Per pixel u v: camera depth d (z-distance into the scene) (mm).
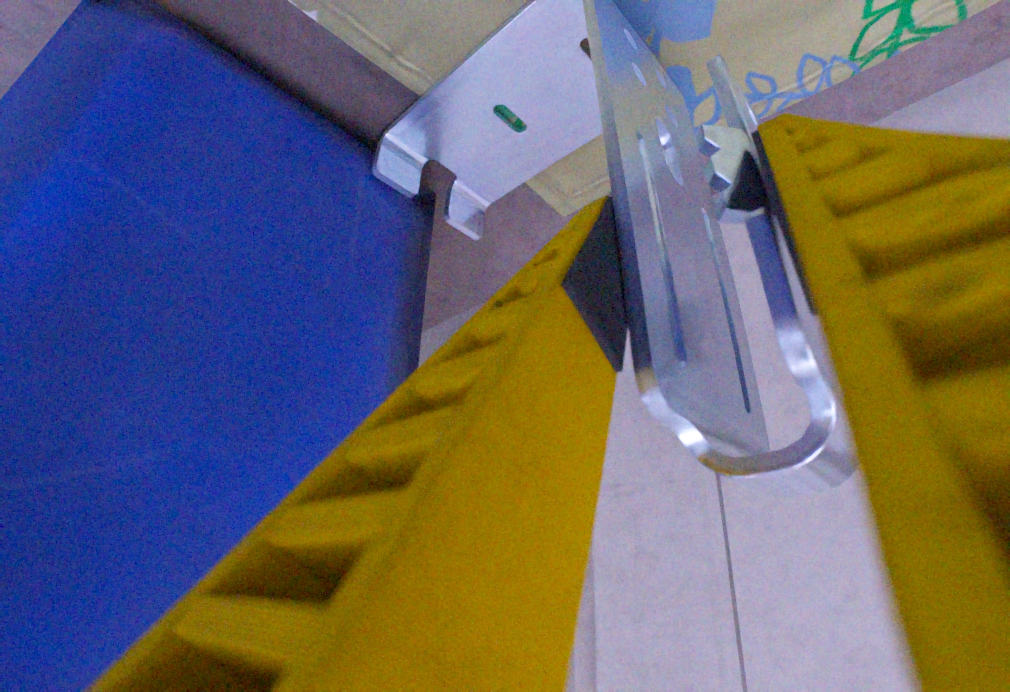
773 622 135
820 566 132
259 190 118
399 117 148
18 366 74
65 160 88
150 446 85
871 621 120
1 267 77
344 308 128
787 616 133
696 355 71
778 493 68
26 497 70
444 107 142
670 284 73
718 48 126
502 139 153
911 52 124
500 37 123
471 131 150
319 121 142
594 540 184
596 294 58
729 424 73
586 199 180
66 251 83
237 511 93
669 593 158
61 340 79
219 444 95
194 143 108
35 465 72
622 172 73
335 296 127
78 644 69
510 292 61
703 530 159
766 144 54
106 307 86
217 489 92
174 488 86
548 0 114
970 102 144
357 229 139
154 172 99
